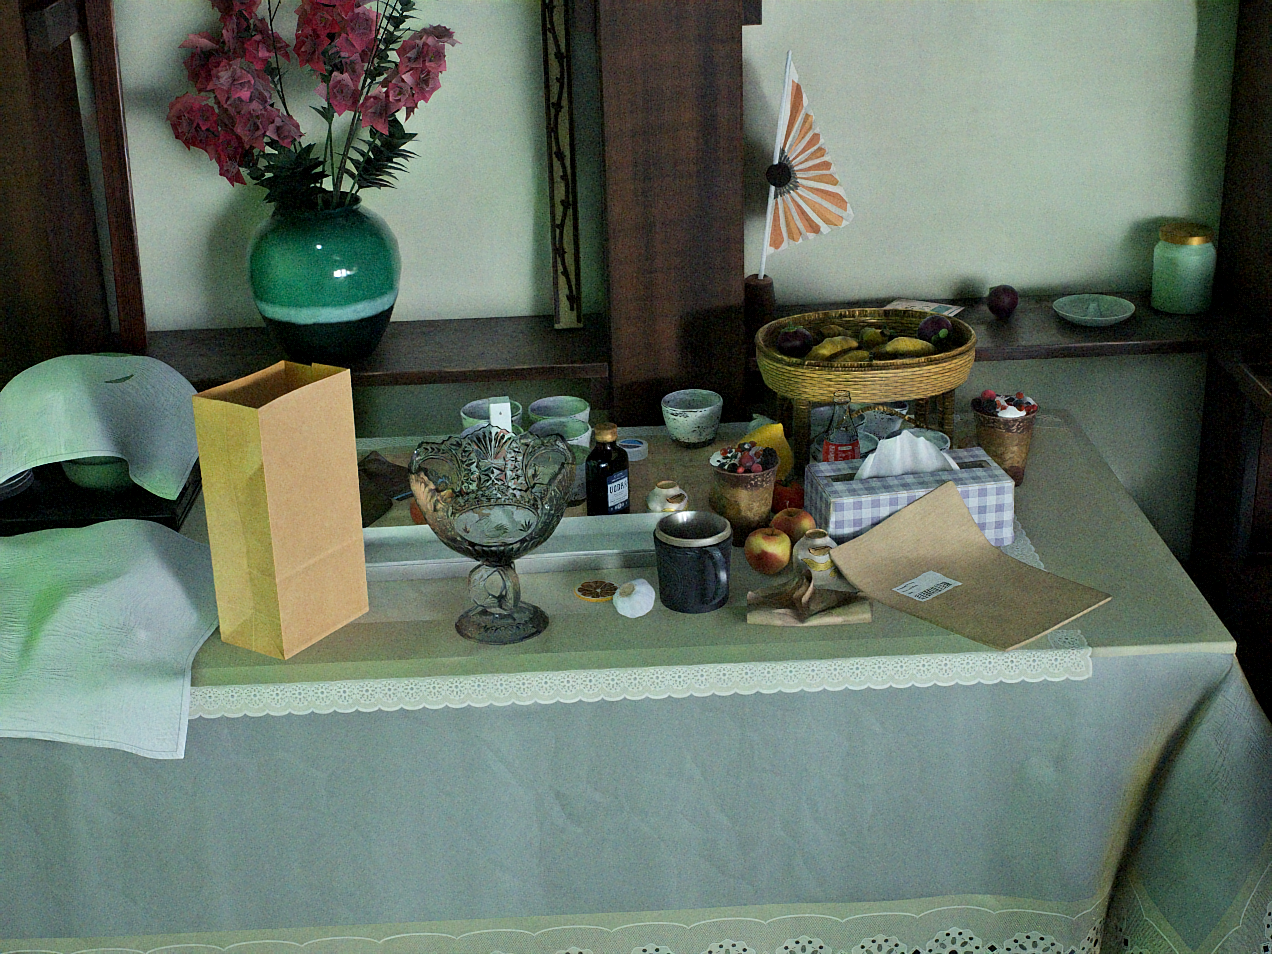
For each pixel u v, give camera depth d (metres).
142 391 2.692
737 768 2.299
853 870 2.356
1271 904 2.327
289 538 2.254
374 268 2.962
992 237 3.230
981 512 2.502
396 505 2.712
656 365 3.001
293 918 2.355
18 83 2.798
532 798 2.303
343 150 3.133
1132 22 3.102
